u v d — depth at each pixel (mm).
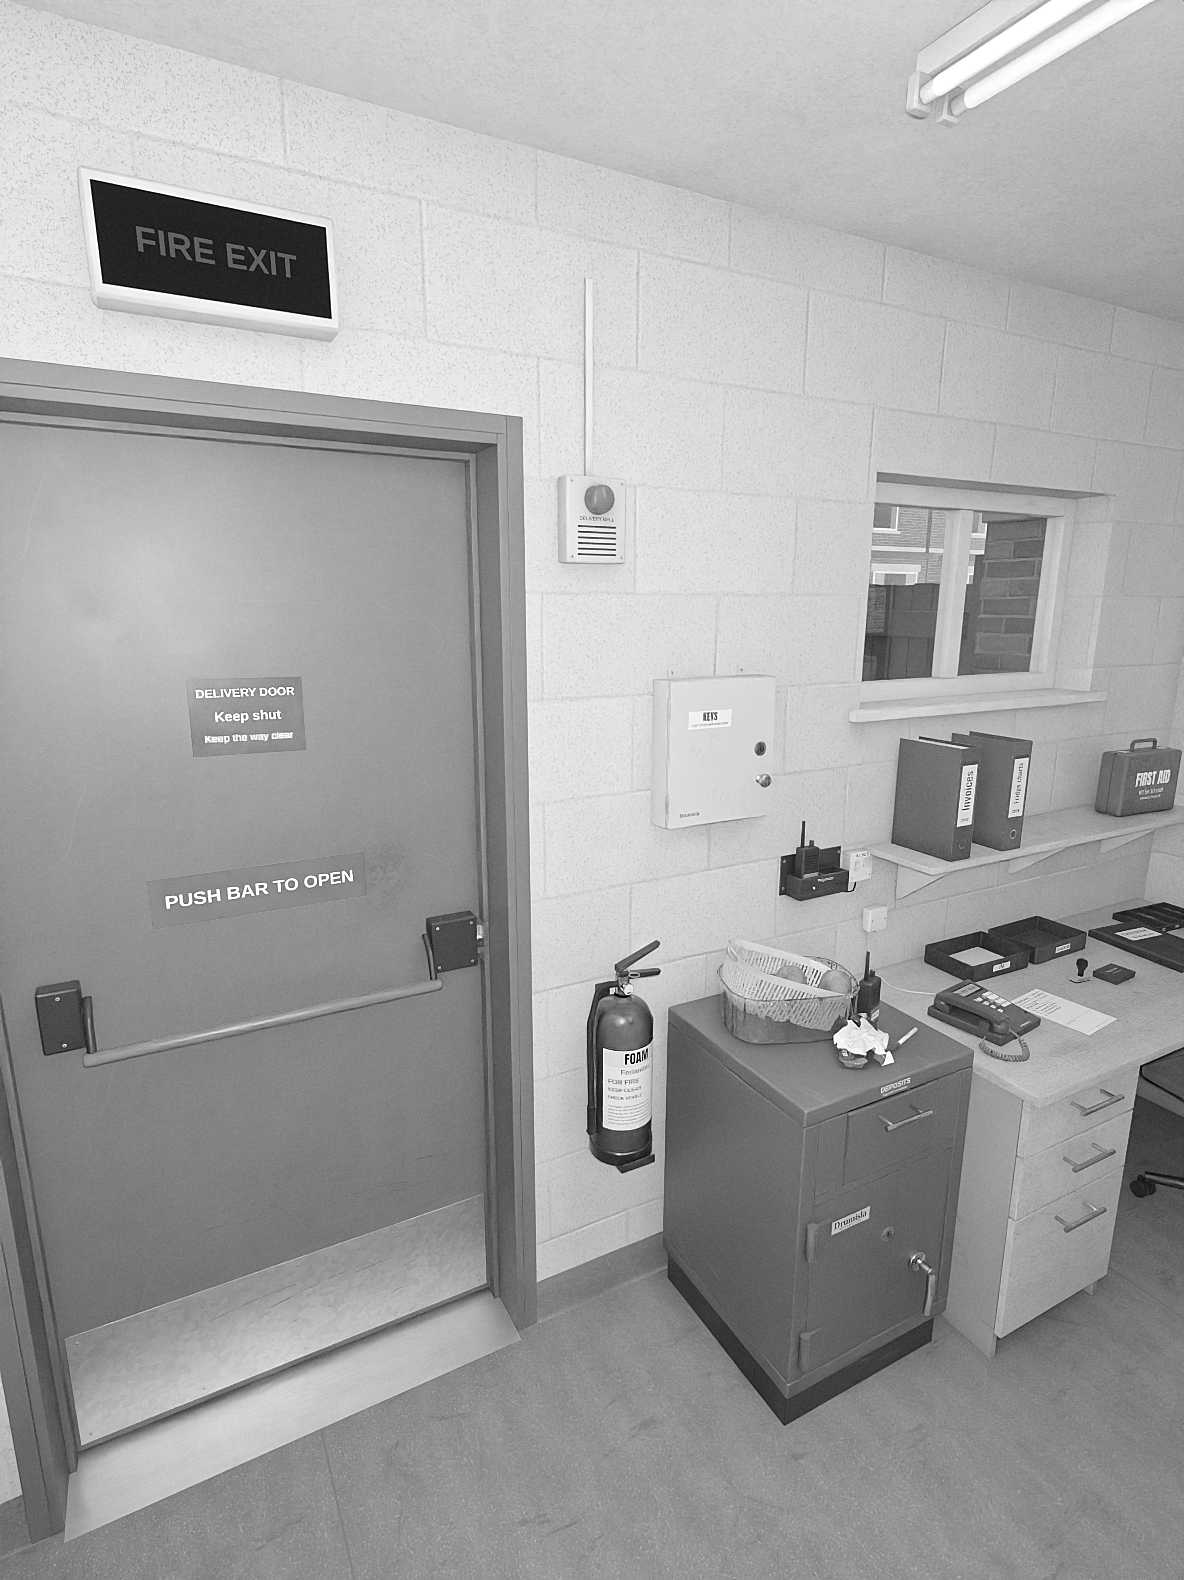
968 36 1214
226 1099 1795
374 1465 1782
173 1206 1787
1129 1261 2336
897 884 2438
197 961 1710
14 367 1267
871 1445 1826
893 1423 1875
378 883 1858
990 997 2204
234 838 1696
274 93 1358
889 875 2425
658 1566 1598
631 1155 1943
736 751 1977
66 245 1273
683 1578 1579
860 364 2013
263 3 1190
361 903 1848
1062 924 2669
